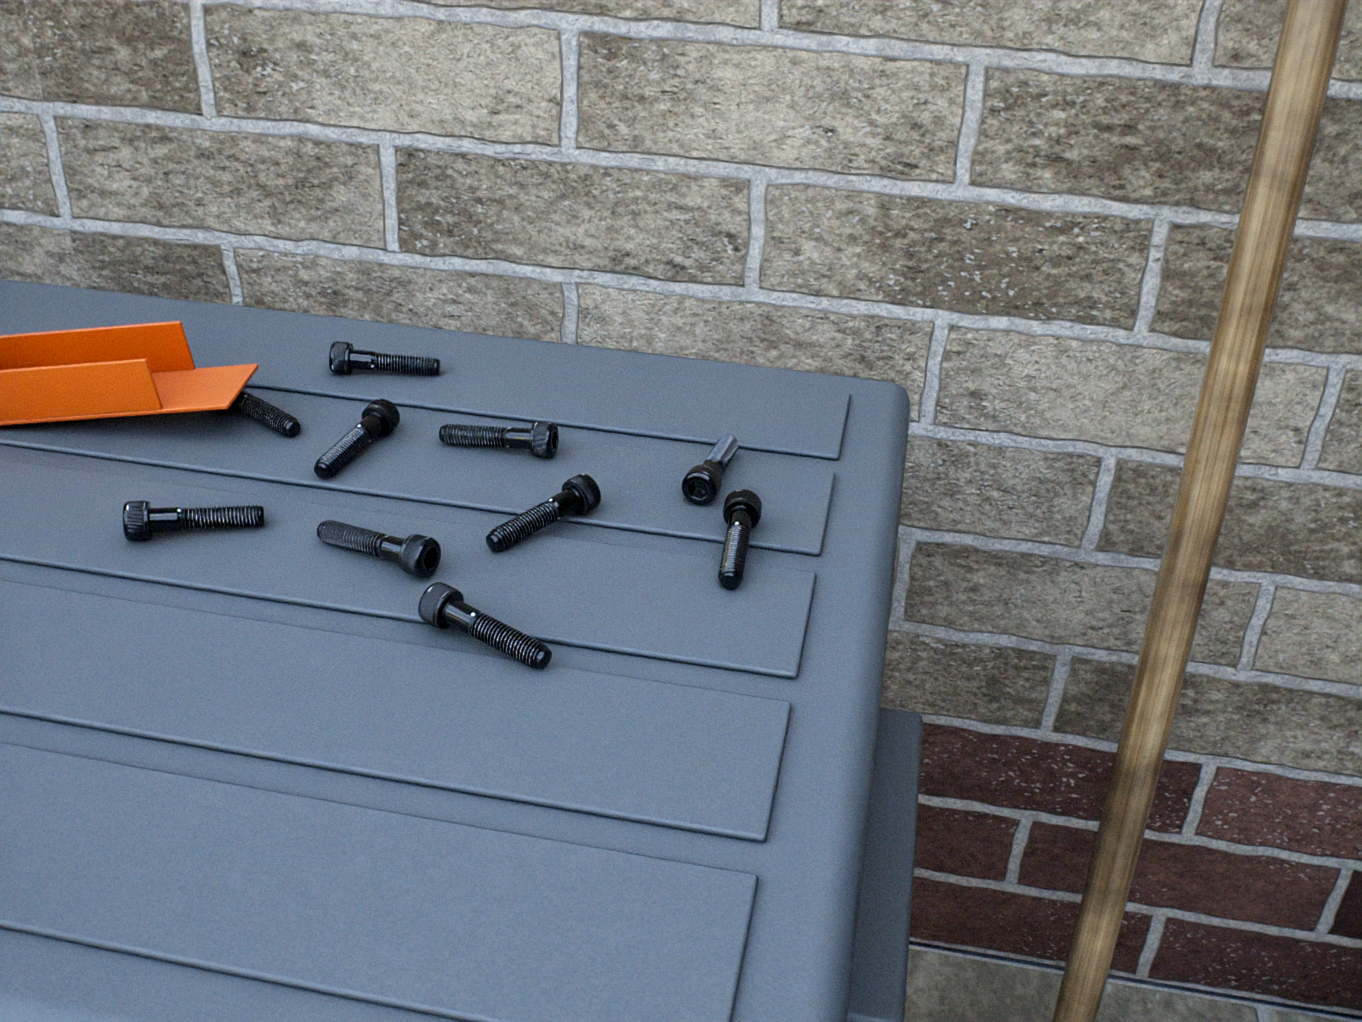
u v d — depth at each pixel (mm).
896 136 774
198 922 384
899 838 584
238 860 404
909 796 607
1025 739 976
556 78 794
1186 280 784
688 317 857
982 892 1061
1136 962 1069
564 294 865
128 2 820
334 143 842
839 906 405
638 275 849
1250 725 933
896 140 775
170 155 868
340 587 527
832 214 805
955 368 840
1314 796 954
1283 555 862
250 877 399
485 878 402
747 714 471
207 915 386
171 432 628
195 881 396
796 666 496
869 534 580
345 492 594
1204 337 799
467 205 846
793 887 408
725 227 822
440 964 375
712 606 525
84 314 737
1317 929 1016
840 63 759
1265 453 829
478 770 442
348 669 484
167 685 472
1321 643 889
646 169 812
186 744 450
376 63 810
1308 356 793
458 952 378
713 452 609
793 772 451
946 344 833
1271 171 631
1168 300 792
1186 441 835
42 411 614
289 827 417
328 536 547
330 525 548
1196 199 759
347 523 566
